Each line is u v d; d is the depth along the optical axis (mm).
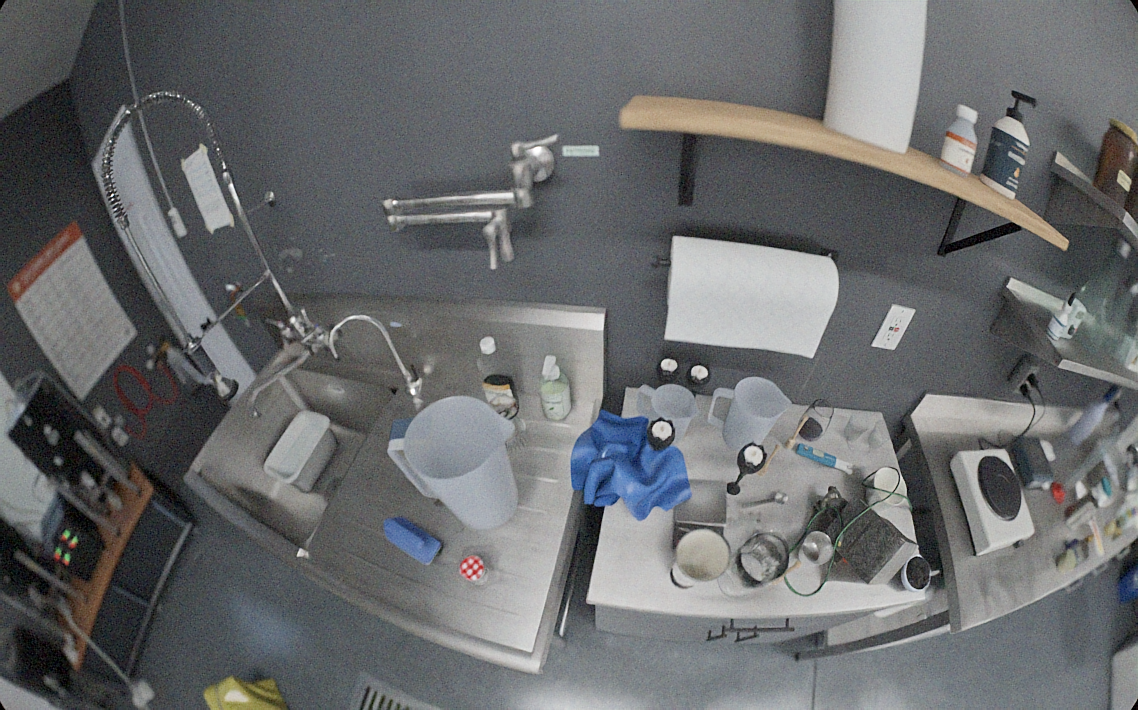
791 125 309
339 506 732
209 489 714
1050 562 283
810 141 293
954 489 559
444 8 413
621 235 660
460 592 601
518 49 457
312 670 980
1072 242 267
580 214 649
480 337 858
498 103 529
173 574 1133
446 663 1094
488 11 414
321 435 1130
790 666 954
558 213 657
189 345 563
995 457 505
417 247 776
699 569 565
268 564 1329
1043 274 360
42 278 530
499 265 766
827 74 366
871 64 241
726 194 557
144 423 1354
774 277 510
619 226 648
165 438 1505
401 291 881
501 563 646
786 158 483
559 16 410
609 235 666
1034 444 499
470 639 520
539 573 629
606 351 869
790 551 576
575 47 443
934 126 336
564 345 816
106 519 865
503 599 592
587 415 901
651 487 638
